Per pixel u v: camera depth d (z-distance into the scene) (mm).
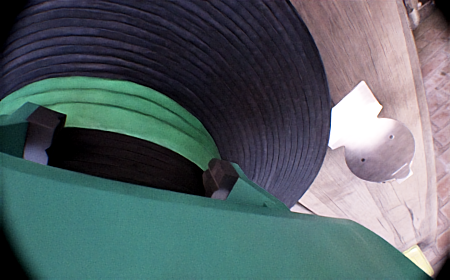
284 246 53
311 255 55
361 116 183
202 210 50
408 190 299
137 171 86
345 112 176
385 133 163
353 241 76
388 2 126
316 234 67
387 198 297
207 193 106
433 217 427
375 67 155
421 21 1168
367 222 335
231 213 55
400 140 152
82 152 82
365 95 169
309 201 253
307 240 61
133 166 87
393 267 71
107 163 83
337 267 56
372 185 263
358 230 88
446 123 857
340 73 153
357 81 160
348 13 127
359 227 91
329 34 134
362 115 182
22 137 59
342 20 129
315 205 262
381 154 159
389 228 383
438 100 925
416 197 324
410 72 164
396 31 140
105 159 83
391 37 142
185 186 99
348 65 150
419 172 273
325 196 254
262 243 50
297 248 55
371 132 173
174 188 93
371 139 170
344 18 129
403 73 164
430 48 1067
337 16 127
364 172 164
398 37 143
